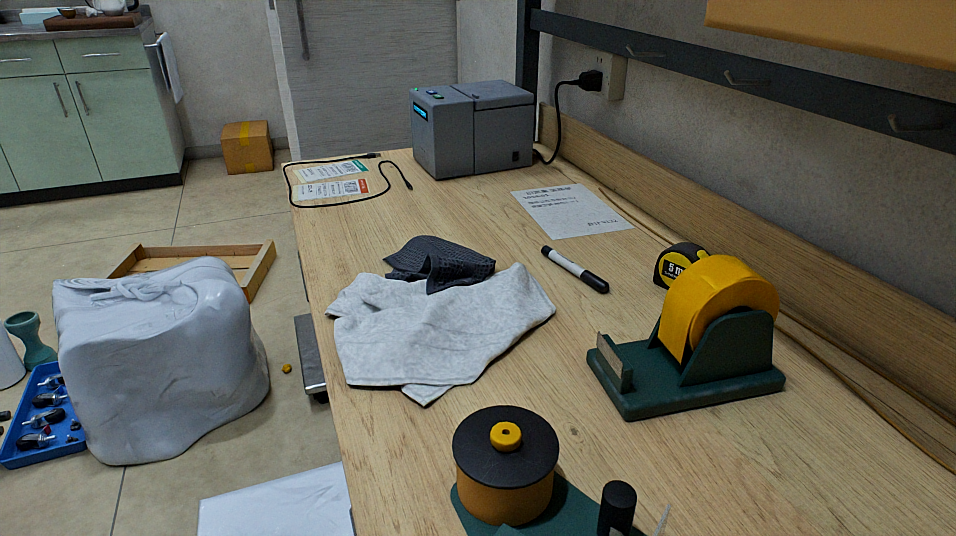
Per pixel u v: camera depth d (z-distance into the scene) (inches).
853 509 18.98
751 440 21.60
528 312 27.99
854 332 26.04
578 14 45.70
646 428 22.17
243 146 132.64
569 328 27.87
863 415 22.68
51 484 58.37
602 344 23.52
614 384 23.02
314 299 30.28
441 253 32.68
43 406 67.95
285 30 64.99
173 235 107.42
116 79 114.17
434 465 20.69
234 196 123.60
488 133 44.61
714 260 22.82
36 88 110.36
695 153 35.84
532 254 34.41
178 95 124.27
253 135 132.91
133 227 110.59
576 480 20.07
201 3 130.19
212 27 133.10
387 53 70.38
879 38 15.00
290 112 109.62
